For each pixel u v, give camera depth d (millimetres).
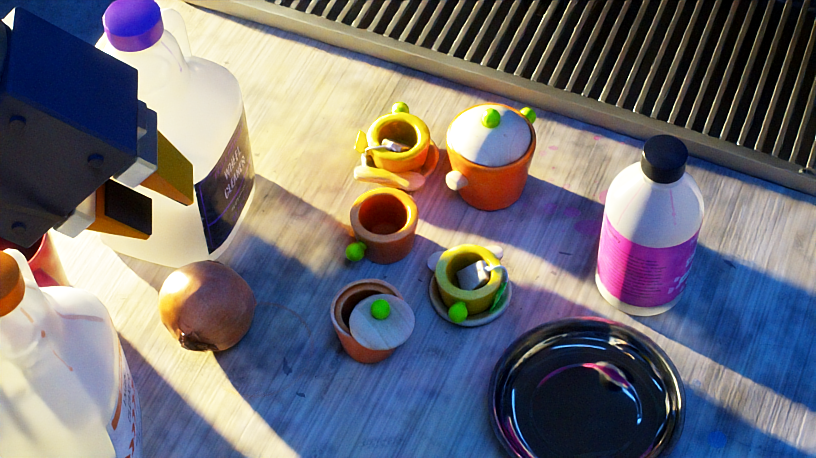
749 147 1233
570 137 1247
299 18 1306
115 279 1164
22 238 567
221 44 1322
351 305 1107
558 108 1253
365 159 1219
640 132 1232
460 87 1284
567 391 1081
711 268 1161
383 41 1287
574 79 1256
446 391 1097
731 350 1114
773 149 1231
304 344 1124
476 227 1190
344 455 1065
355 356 1104
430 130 1254
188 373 1109
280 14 1311
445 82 1288
